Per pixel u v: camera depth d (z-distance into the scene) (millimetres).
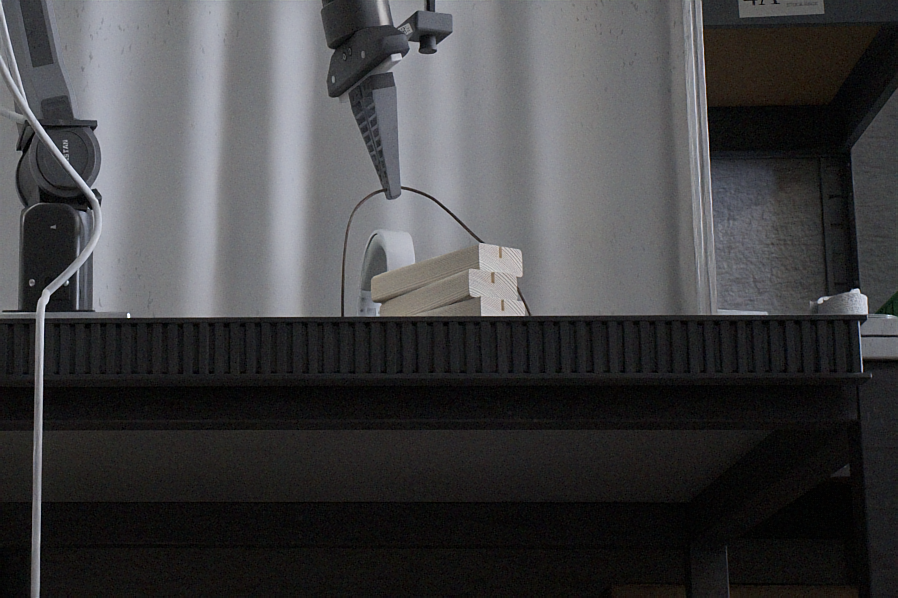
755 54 3218
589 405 1873
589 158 2833
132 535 2693
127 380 1862
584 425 1889
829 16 2875
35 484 1807
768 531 3307
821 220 3427
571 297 2792
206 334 1865
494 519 2672
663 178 2812
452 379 1846
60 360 1867
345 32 2086
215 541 2685
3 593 3385
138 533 2693
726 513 2422
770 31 3126
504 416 1875
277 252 2826
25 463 2429
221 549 3382
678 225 2805
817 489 3328
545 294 2789
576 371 1844
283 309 2812
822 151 3428
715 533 2544
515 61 2867
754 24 2881
